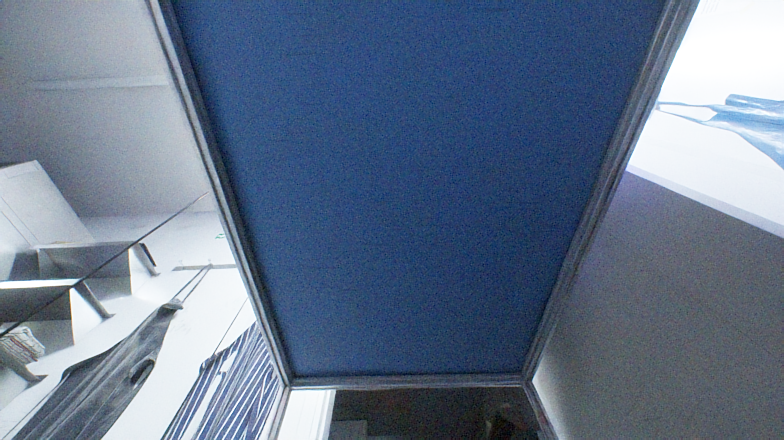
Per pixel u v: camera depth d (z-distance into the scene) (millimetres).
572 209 613
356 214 608
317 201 590
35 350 1221
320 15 429
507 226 632
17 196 1660
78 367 1233
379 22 435
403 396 4705
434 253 667
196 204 2632
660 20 436
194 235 2285
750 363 434
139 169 2448
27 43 1966
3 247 1591
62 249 1710
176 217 2594
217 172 523
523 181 577
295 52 453
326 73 469
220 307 1562
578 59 466
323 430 1047
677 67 1289
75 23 1914
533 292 740
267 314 729
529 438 2992
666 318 567
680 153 1293
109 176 2474
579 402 865
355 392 4611
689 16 414
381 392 4627
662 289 573
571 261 657
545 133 528
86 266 1780
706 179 1191
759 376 424
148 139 2319
